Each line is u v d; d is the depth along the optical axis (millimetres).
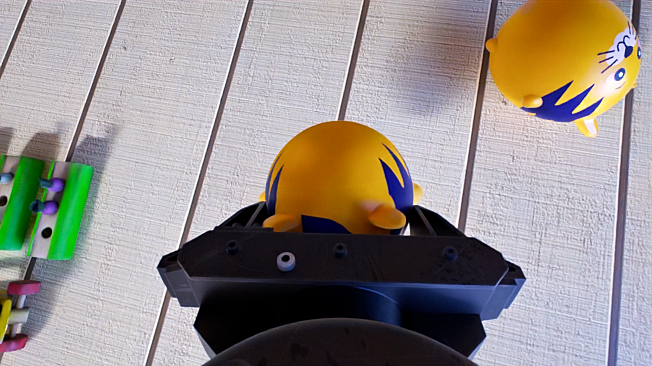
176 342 319
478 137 321
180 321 322
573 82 244
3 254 359
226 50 373
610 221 293
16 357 335
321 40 361
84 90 386
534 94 264
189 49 379
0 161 359
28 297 346
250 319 129
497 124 321
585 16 233
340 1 368
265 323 132
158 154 359
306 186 164
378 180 166
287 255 110
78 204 349
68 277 345
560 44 238
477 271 109
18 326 341
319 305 117
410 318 132
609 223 293
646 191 294
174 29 387
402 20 354
